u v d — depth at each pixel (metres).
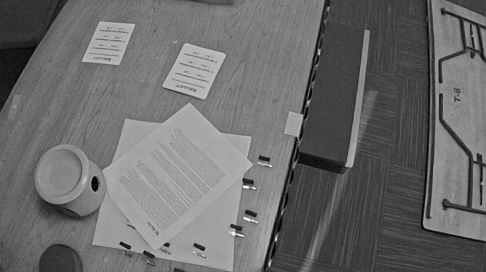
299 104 0.874
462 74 2.207
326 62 2.028
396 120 2.058
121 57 0.918
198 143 0.821
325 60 2.033
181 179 0.784
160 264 0.707
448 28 2.381
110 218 0.742
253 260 0.718
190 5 1.001
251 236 0.739
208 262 0.712
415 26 2.389
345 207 1.832
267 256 0.752
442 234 1.773
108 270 0.696
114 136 0.823
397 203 1.845
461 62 2.252
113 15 0.981
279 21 0.984
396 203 1.845
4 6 1.359
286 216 1.805
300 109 0.868
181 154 0.809
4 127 0.823
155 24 0.968
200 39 0.949
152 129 0.833
